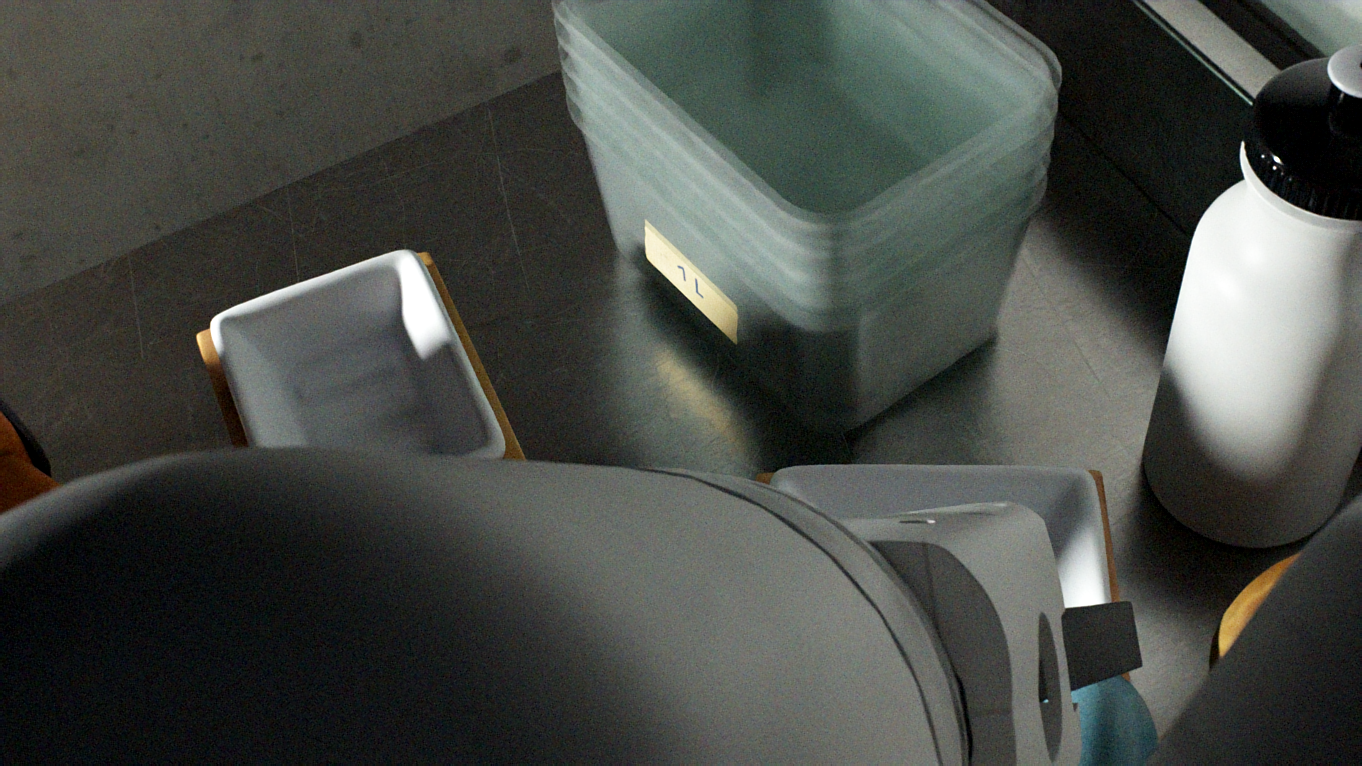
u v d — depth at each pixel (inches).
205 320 29.84
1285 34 27.60
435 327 26.94
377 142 37.91
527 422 28.05
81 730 3.96
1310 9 26.83
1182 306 23.64
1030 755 9.34
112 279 30.56
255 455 4.47
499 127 32.20
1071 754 10.81
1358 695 3.97
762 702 4.70
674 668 4.24
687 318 29.13
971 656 9.16
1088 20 29.31
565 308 29.45
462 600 4.01
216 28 33.92
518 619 4.03
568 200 30.96
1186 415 24.37
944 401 27.74
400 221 30.93
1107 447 26.99
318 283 27.59
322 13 34.90
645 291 29.55
